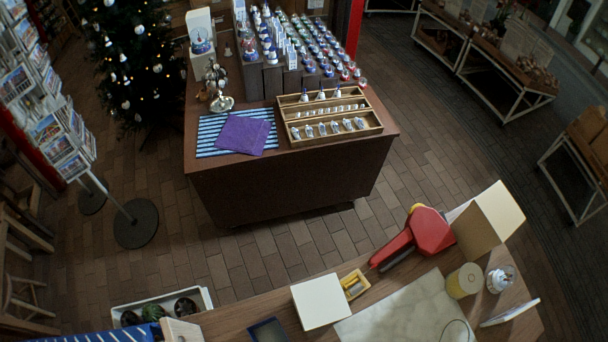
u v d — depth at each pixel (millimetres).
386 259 632
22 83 517
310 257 1540
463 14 2235
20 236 1255
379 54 2781
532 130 2317
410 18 3573
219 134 1109
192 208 1677
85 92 2408
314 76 1211
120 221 1567
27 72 515
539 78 1850
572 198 1816
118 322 794
